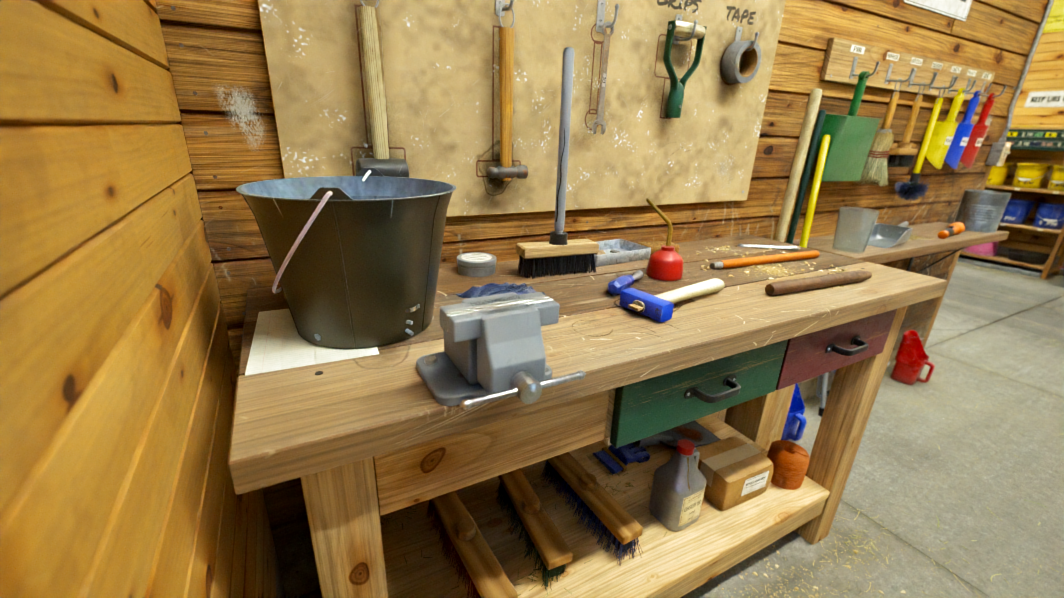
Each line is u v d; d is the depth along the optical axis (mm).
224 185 883
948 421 2178
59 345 287
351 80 911
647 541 1210
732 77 1334
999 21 2033
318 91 891
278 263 669
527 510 1163
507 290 931
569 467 1330
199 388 643
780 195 1698
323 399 583
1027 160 4895
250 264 947
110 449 336
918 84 1799
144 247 492
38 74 316
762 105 1477
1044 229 4586
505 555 1155
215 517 614
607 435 819
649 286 1064
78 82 384
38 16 330
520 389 521
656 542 1208
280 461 495
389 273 673
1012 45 2157
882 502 1671
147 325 462
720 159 1466
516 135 1113
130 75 542
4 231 249
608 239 1377
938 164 2033
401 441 559
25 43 305
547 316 578
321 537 599
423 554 1150
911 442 2014
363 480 602
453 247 1148
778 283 1020
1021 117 4890
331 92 902
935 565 1428
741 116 1449
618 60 1178
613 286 966
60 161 328
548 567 1040
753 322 877
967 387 2492
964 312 3620
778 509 1330
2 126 284
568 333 800
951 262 2636
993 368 2717
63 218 319
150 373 448
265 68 854
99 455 318
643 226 1434
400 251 668
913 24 1751
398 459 623
